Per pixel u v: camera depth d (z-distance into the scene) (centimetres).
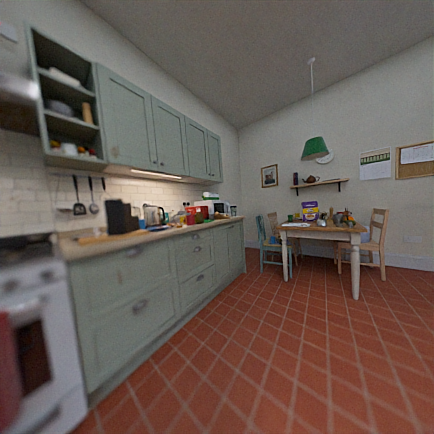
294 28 143.7
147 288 93.1
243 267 211.6
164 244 104.5
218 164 209.9
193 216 128.1
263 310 134.4
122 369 85.9
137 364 92.7
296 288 164.4
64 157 87.0
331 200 232.3
